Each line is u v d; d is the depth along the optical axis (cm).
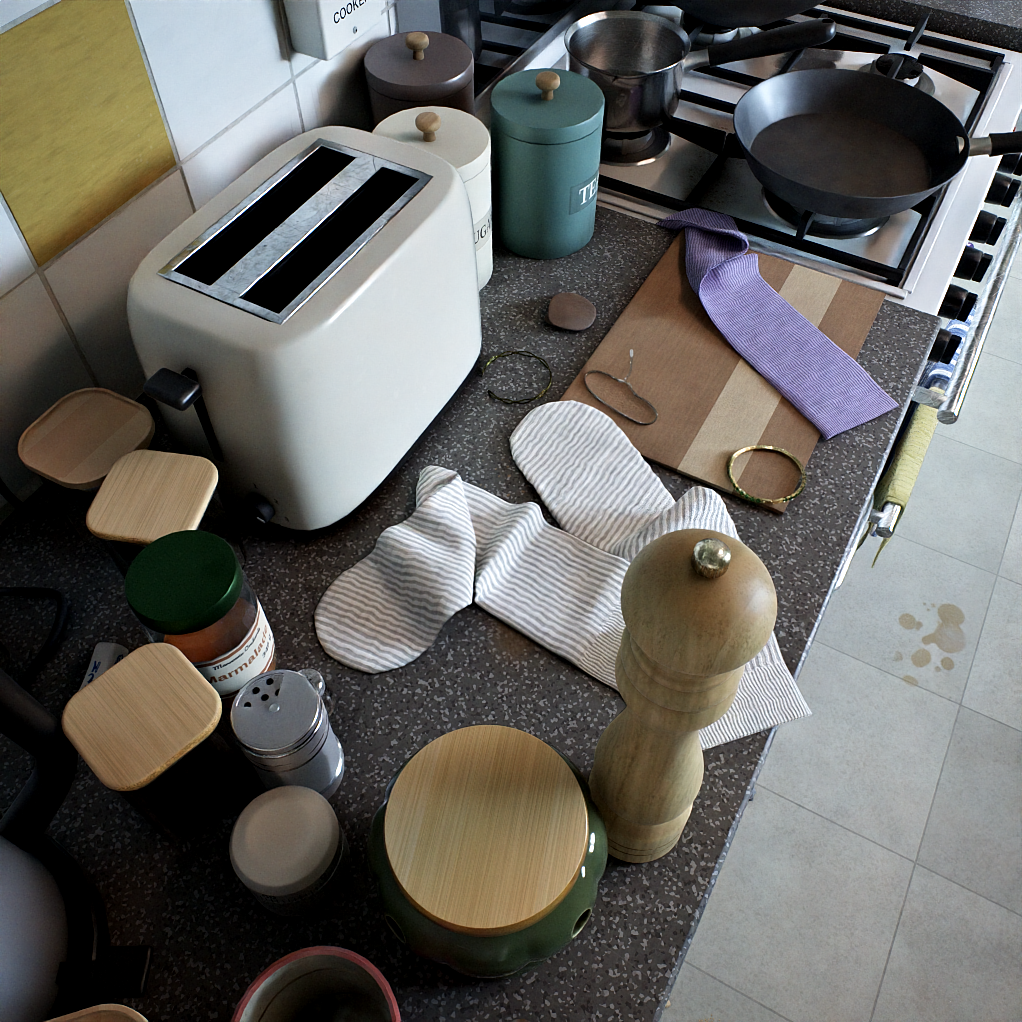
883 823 150.1
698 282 87.5
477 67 111.8
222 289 61.1
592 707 64.1
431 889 46.4
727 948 138.8
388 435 71.6
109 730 51.5
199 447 68.3
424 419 76.2
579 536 72.1
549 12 118.4
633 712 43.3
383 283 63.2
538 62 116.1
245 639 59.0
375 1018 52.1
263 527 73.1
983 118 112.5
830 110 105.0
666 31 105.0
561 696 64.6
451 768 50.1
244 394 60.3
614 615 67.8
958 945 139.2
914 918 141.4
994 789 153.5
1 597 69.2
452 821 48.4
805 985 135.9
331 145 71.2
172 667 53.9
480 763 50.3
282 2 79.0
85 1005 51.2
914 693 163.8
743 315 86.9
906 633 171.0
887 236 99.3
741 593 36.5
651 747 46.9
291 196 70.4
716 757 62.0
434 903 46.0
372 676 65.4
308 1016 52.1
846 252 95.3
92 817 59.4
